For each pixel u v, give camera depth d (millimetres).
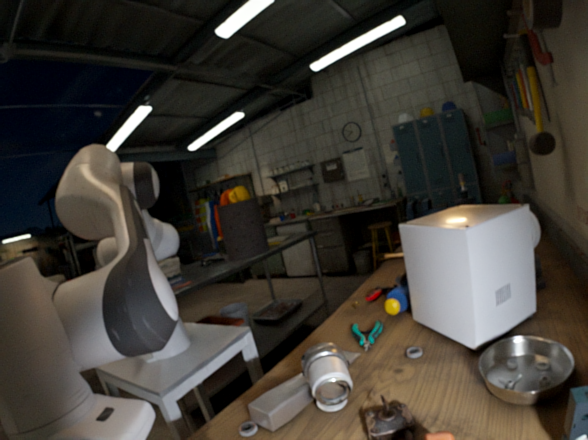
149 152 4792
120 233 332
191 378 741
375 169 4381
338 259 4248
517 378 363
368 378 534
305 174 5033
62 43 1880
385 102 4098
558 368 358
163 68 2708
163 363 807
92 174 410
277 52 3471
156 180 616
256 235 2226
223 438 441
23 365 166
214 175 6188
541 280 649
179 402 1505
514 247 516
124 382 737
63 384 190
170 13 2167
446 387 441
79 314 244
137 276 269
